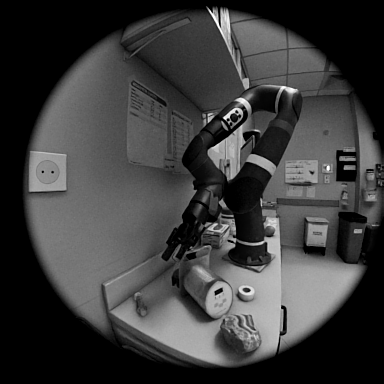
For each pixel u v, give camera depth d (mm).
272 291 515
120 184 478
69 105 328
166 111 668
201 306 410
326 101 2730
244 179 529
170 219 715
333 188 2767
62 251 324
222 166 1296
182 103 781
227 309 427
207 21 365
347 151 2569
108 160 438
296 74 2242
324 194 2838
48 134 293
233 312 428
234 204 543
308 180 2939
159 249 648
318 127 2829
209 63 549
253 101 589
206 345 320
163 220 670
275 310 425
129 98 489
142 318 396
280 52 1819
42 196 289
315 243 2603
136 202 537
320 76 2185
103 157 423
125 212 496
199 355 292
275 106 567
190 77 636
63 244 328
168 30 391
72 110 337
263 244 729
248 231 711
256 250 704
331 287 1674
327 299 1476
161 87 631
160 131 638
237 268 681
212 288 415
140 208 554
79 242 364
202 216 450
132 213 522
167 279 595
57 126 310
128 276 479
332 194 2778
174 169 729
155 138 613
